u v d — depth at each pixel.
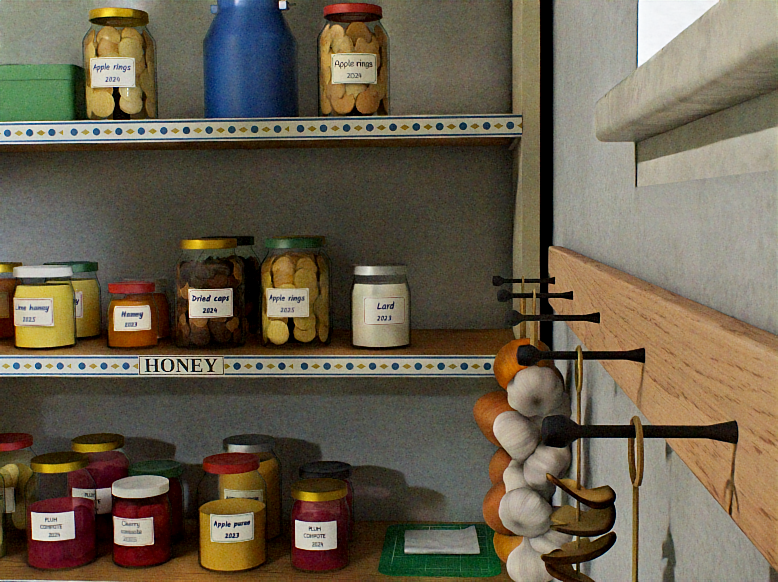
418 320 1.745
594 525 0.582
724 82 0.375
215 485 1.791
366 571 1.511
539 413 0.970
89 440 1.676
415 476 1.766
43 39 1.750
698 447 0.445
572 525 0.585
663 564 0.623
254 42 1.494
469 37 1.702
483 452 1.755
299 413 1.771
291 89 1.536
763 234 0.409
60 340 1.512
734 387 0.384
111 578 1.492
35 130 1.437
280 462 1.674
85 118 1.498
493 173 1.717
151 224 1.763
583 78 1.042
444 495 1.765
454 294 1.737
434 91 1.713
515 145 1.561
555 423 0.383
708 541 0.506
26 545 1.543
